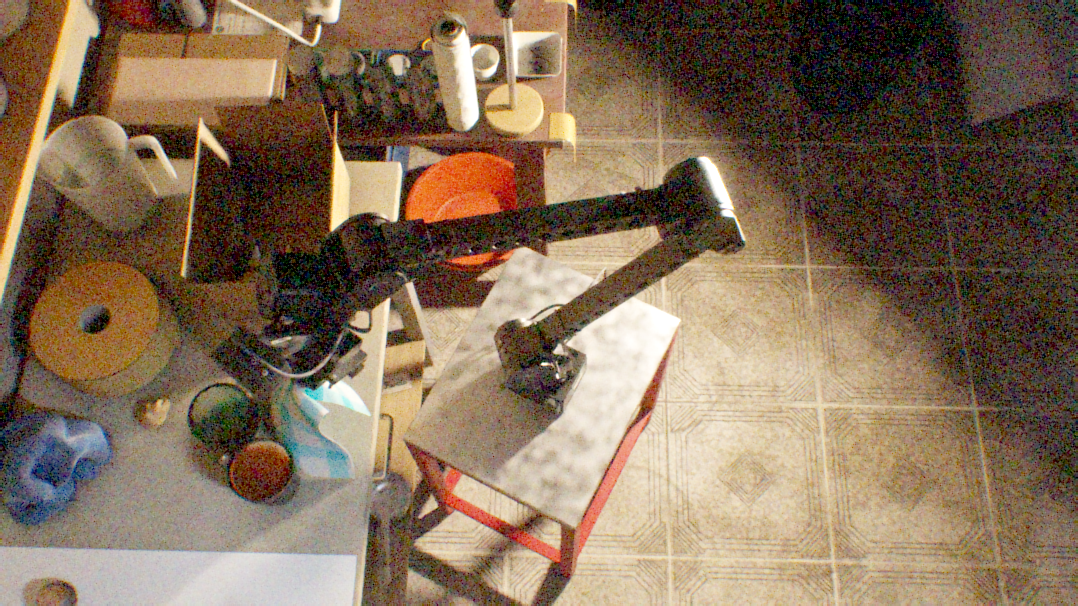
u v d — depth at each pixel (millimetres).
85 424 1330
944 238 2301
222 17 1646
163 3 1602
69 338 1348
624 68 2503
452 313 2245
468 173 2316
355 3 1654
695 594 1996
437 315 2244
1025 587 1991
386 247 1031
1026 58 2302
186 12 1604
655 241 2309
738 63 2503
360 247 1025
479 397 1582
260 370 1027
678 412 2146
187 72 1571
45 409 1382
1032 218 2318
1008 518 2046
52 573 1291
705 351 2200
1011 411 2135
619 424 1561
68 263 1471
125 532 1313
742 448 2112
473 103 1504
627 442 1985
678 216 1135
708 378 2175
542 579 2012
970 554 2018
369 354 1407
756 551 2027
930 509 2055
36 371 1405
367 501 1326
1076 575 1999
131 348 1341
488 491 2084
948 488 2072
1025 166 2373
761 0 2580
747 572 2011
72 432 1318
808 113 2441
